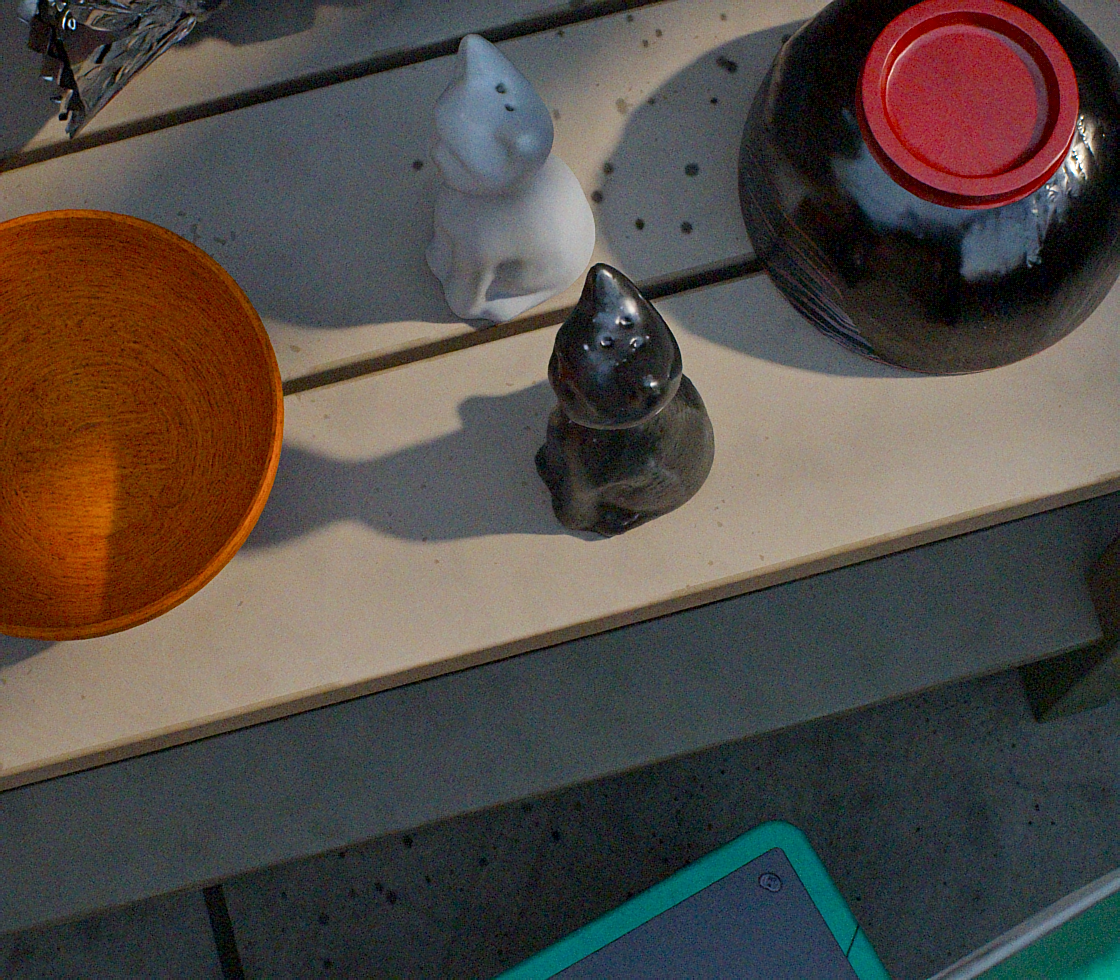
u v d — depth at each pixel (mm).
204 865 1224
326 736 1240
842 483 720
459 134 638
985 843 1441
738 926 1188
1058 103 678
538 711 1242
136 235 689
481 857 1442
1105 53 703
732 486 720
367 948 1429
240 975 1426
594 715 1241
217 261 738
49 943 1430
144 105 751
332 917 1434
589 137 747
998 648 1248
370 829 1228
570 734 1239
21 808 1231
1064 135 676
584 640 1251
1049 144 675
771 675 1246
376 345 731
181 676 707
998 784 1450
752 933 1187
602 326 621
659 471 680
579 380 622
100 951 1429
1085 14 756
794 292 724
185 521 703
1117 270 718
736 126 748
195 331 707
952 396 726
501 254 690
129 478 714
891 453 722
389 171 745
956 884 1435
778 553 715
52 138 748
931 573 1258
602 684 1245
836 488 720
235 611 712
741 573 714
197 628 711
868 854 1440
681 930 1188
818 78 695
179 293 702
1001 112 683
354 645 709
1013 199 680
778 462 722
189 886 1222
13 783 714
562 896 1436
